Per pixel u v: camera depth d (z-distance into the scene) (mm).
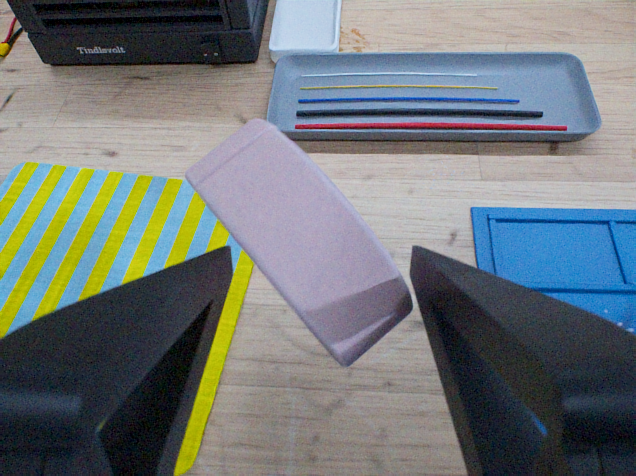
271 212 115
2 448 70
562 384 71
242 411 239
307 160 118
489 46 369
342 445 228
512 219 282
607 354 76
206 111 348
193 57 366
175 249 286
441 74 349
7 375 72
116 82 370
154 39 355
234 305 265
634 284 256
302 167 117
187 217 297
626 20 377
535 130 316
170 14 338
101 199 308
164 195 307
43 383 71
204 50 352
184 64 377
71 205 307
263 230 114
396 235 286
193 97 357
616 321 249
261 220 114
